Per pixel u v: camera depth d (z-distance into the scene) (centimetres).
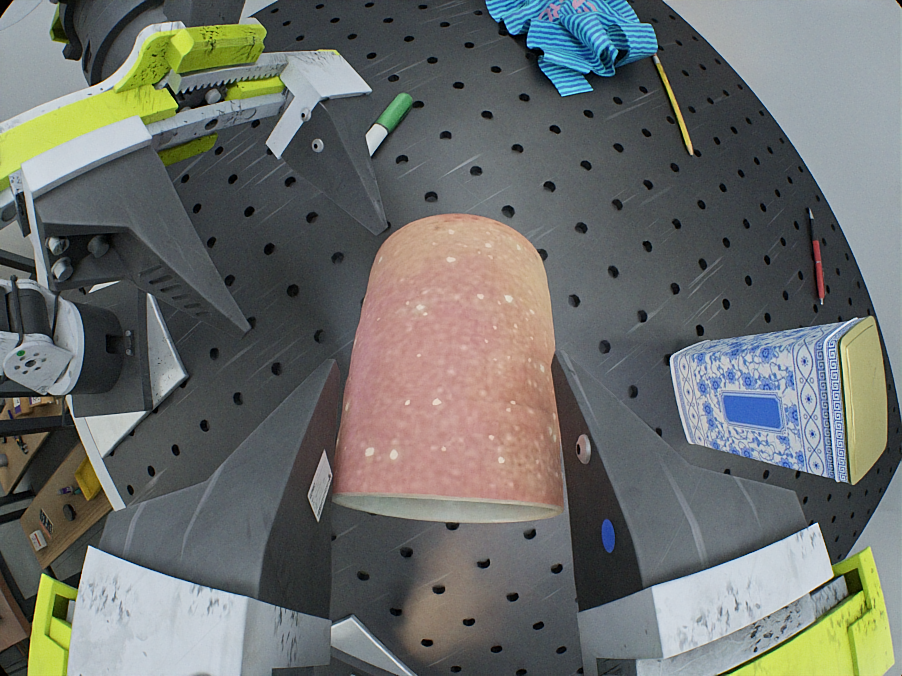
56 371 21.3
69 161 5.1
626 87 36.2
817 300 35.1
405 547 32.8
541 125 35.3
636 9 37.9
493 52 36.0
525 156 34.9
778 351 19.3
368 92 15.1
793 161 36.8
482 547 31.9
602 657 5.1
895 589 19.0
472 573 31.6
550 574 31.8
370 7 36.3
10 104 16.8
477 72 35.6
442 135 35.6
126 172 6.5
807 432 17.0
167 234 7.6
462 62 35.7
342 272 33.4
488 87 35.5
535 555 31.9
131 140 6.5
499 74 35.7
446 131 35.0
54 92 22.0
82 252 7.0
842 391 13.8
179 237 7.9
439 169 34.5
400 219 34.0
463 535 31.9
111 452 31.5
